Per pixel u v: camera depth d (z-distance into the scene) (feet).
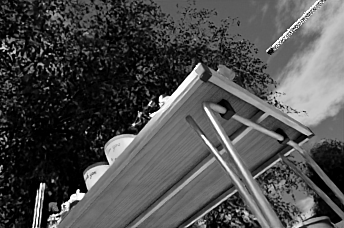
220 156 1.950
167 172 3.252
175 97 2.300
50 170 15.323
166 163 3.095
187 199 3.999
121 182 3.131
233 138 2.987
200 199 4.132
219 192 4.134
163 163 3.077
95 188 2.995
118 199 3.414
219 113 2.491
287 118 2.936
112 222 3.872
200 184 3.745
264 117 2.811
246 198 1.660
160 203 3.662
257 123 2.787
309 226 9.345
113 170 2.792
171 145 2.857
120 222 3.948
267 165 3.761
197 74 2.146
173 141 2.813
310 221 9.395
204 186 3.828
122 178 3.073
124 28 22.616
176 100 2.274
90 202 3.089
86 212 3.436
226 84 2.254
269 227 1.495
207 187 3.881
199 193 3.958
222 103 2.488
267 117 2.967
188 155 3.098
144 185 3.332
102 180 2.917
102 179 2.932
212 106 2.295
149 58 21.901
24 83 13.139
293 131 3.360
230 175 1.810
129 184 3.214
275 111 2.768
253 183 1.581
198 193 3.948
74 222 3.549
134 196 3.473
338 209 2.735
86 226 3.736
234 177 1.786
